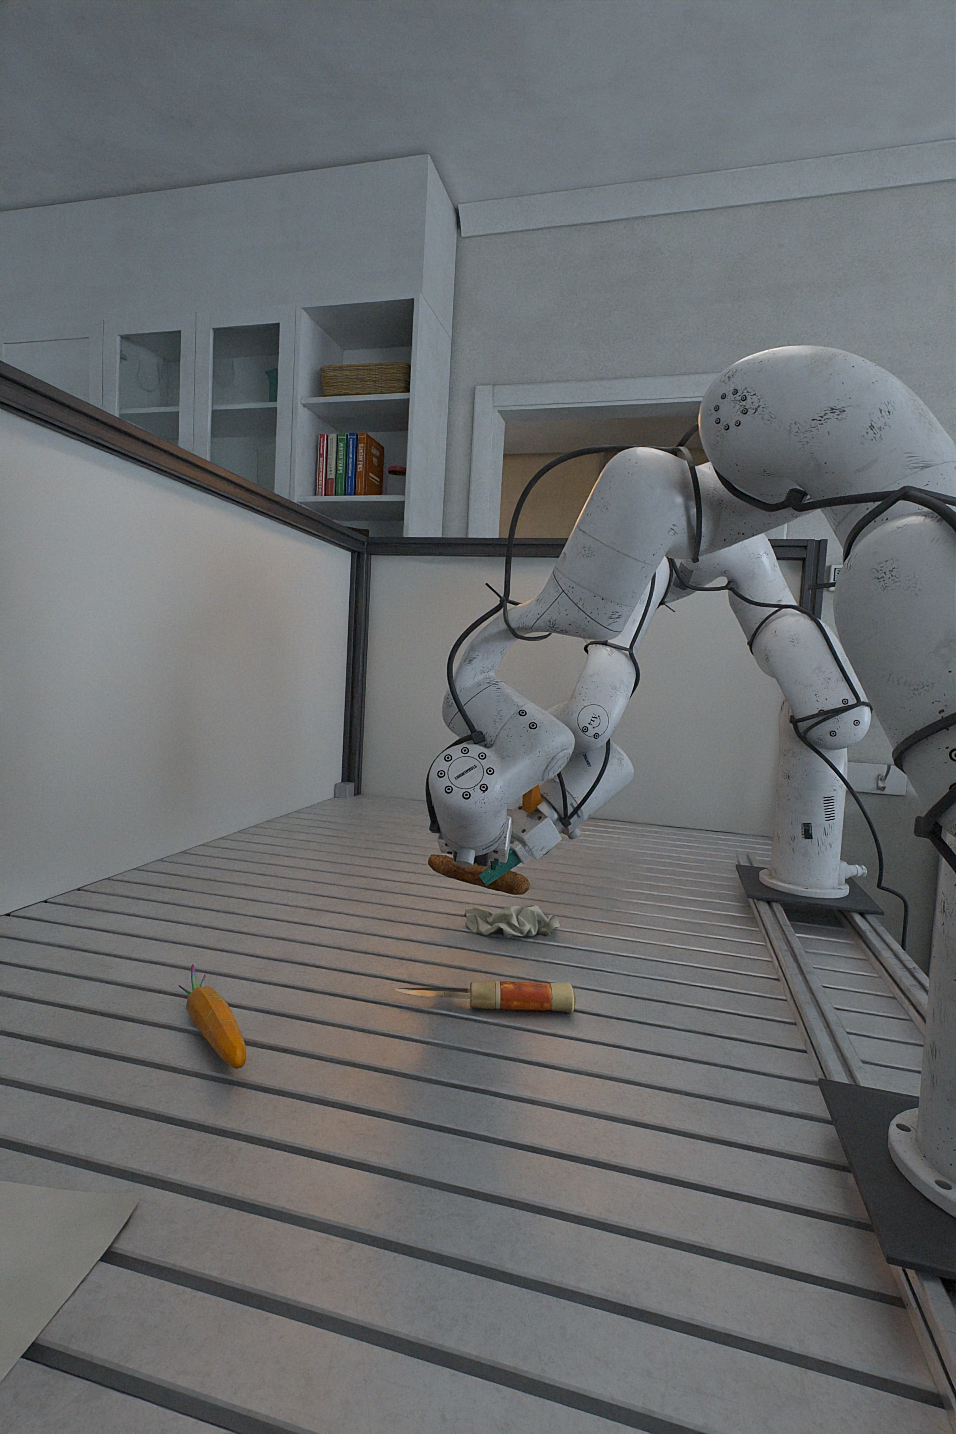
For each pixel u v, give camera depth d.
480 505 2.555
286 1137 0.518
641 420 4.439
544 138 2.160
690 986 0.810
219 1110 0.545
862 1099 0.543
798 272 2.266
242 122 2.166
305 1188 0.470
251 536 1.388
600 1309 0.403
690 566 1.076
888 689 0.402
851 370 0.473
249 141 2.243
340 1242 0.428
